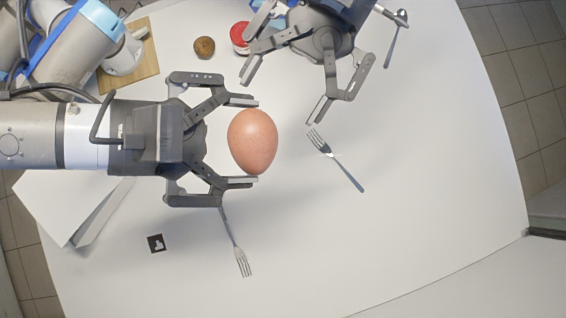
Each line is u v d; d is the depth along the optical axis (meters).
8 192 1.453
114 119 0.262
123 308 0.731
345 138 0.774
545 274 0.511
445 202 0.759
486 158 0.770
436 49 0.797
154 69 0.779
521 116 1.500
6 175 1.462
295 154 0.770
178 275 0.742
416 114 0.780
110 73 0.756
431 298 0.661
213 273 0.743
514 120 1.497
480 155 0.771
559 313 0.373
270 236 0.752
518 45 1.541
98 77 0.777
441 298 0.641
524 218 0.754
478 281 0.638
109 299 0.733
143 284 0.738
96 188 0.662
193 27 0.800
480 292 0.586
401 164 0.768
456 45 0.799
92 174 0.671
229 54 0.793
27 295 1.399
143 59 0.781
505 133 0.777
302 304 0.736
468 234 0.751
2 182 1.458
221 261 0.746
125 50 0.712
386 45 0.797
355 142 0.773
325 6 0.309
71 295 0.732
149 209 0.757
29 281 1.407
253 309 0.735
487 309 0.510
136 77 0.777
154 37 0.798
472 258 0.745
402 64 0.792
